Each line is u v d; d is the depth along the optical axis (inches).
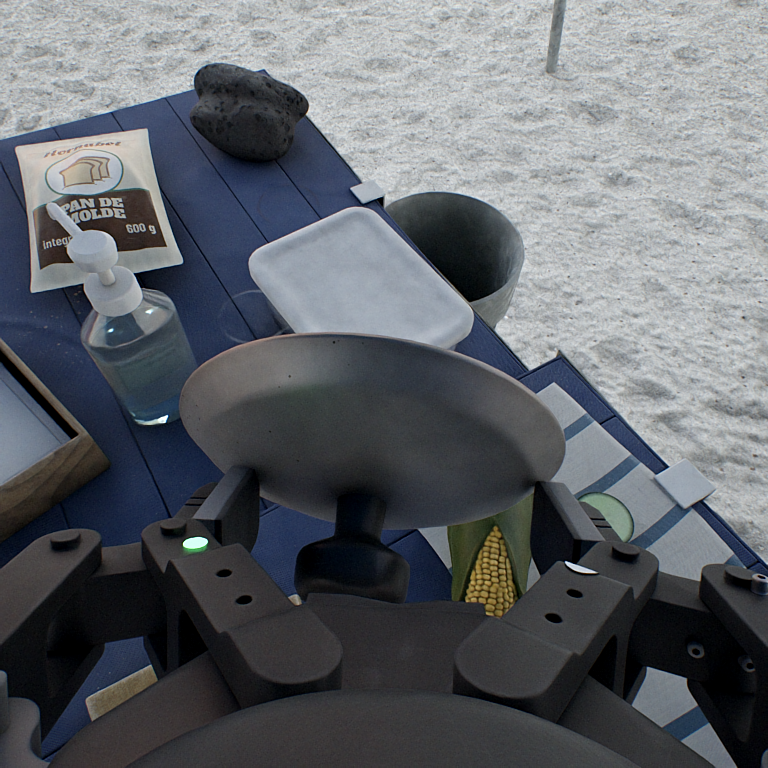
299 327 22.52
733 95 95.63
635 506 20.07
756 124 91.92
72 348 25.90
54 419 23.80
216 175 32.03
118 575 4.86
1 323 26.50
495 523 17.06
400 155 87.70
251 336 26.48
